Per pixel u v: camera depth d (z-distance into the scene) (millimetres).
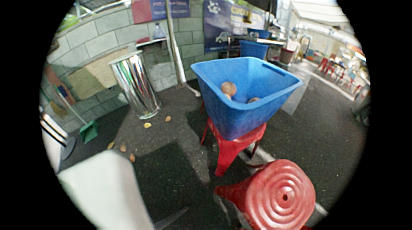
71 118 717
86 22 420
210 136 878
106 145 739
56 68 374
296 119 945
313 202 127
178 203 457
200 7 1047
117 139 815
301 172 225
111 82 902
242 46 892
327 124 798
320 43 3910
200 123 997
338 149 509
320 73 2503
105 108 1064
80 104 773
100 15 482
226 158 449
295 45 2242
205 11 1103
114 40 746
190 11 1029
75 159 508
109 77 860
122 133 879
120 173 56
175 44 1223
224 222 356
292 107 1105
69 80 522
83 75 632
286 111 1056
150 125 968
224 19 1332
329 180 346
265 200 192
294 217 120
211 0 1025
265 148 741
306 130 805
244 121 241
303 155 611
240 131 304
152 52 1116
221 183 566
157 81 1389
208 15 1164
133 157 688
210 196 499
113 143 768
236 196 258
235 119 223
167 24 997
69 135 719
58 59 359
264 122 407
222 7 1174
